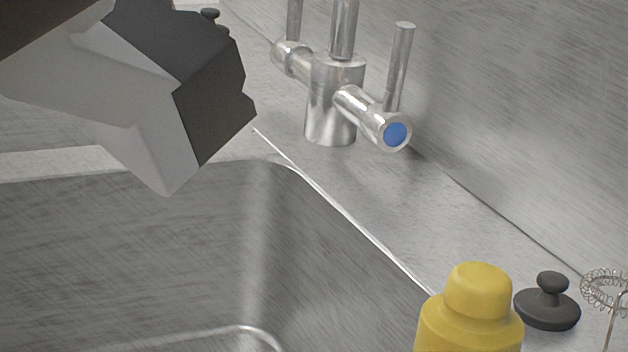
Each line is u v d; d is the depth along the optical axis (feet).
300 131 3.396
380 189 3.082
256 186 3.215
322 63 3.227
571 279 2.733
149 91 0.387
